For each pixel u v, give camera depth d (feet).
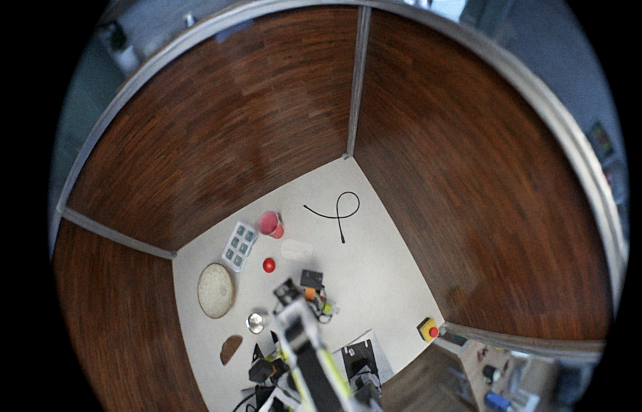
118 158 0.510
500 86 0.436
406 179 1.625
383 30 0.911
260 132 1.514
